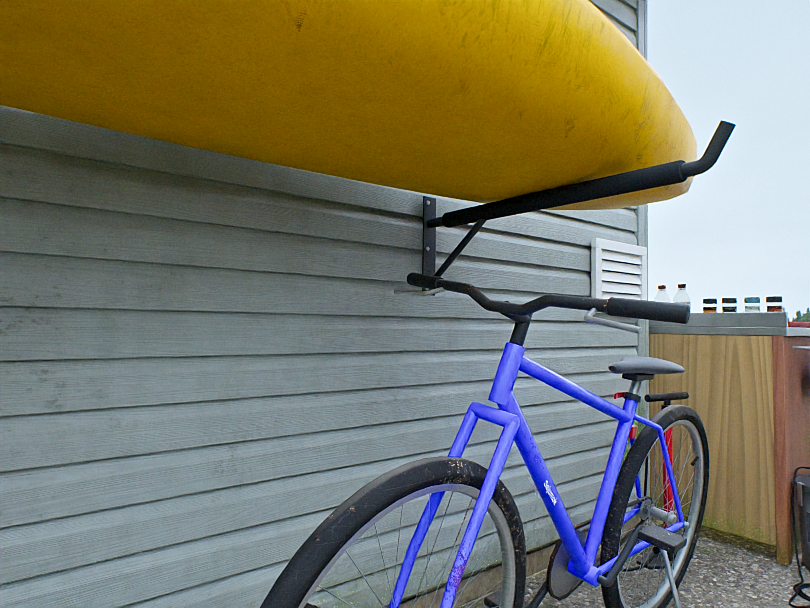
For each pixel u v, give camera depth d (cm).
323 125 92.2
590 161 115.1
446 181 126.7
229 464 128.1
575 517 212.3
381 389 157.5
